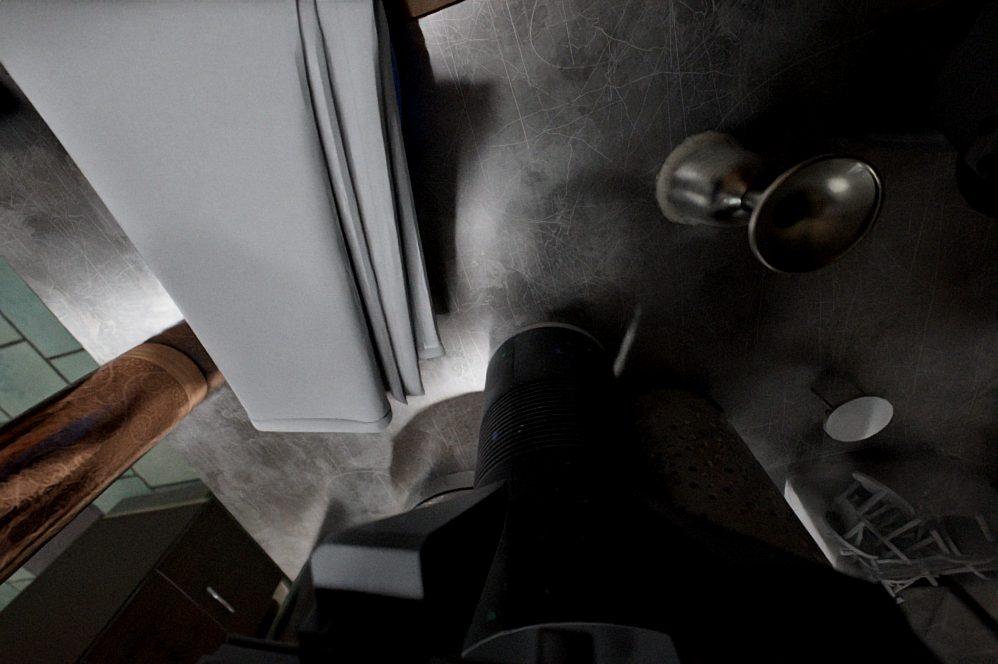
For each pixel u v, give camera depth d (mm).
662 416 280
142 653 1342
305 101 140
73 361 1521
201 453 390
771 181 180
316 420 267
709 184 193
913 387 295
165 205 166
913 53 177
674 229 252
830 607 72
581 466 170
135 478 1848
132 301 308
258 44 130
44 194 271
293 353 228
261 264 187
